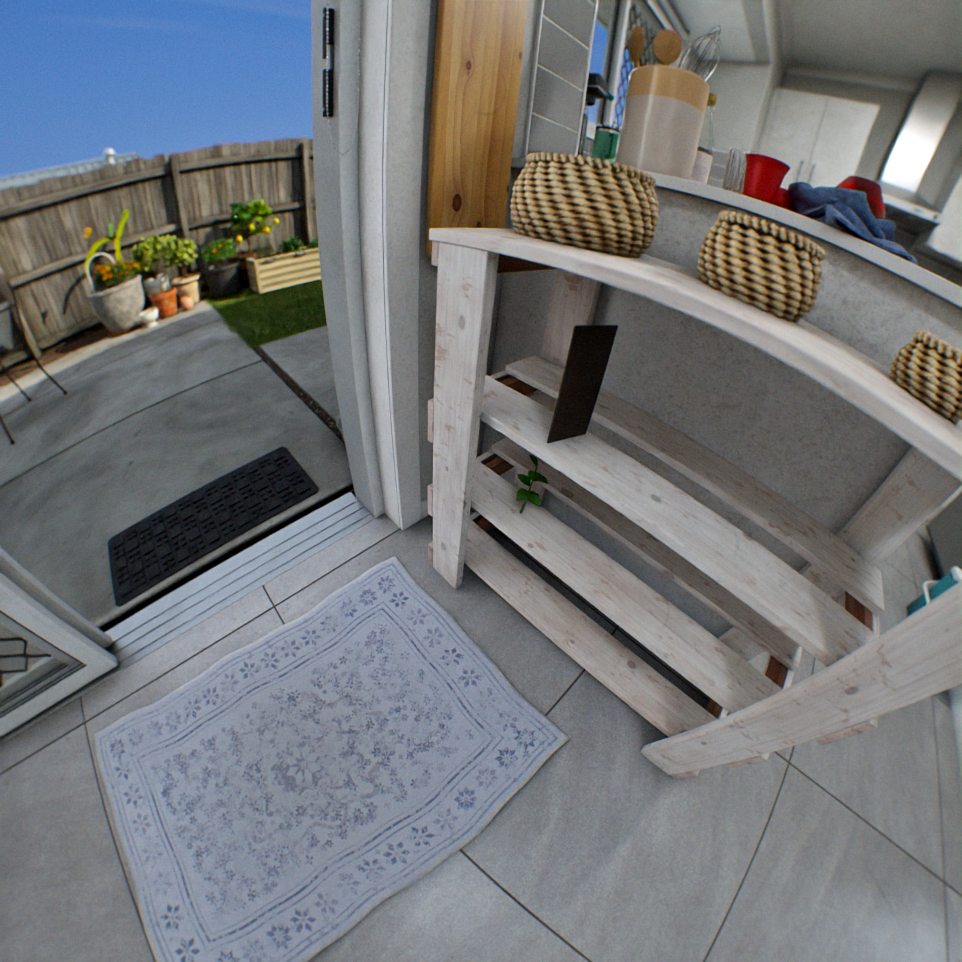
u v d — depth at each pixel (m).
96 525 0.856
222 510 0.966
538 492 0.913
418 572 0.892
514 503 0.677
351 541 0.944
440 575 0.891
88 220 1.815
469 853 0.444
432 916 0.352
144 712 0.515
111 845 0.310
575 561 0.588
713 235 0.291
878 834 0.330
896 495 0.304
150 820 0.368
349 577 0.863
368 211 0.482
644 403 0.624
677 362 0.540
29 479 0.949
